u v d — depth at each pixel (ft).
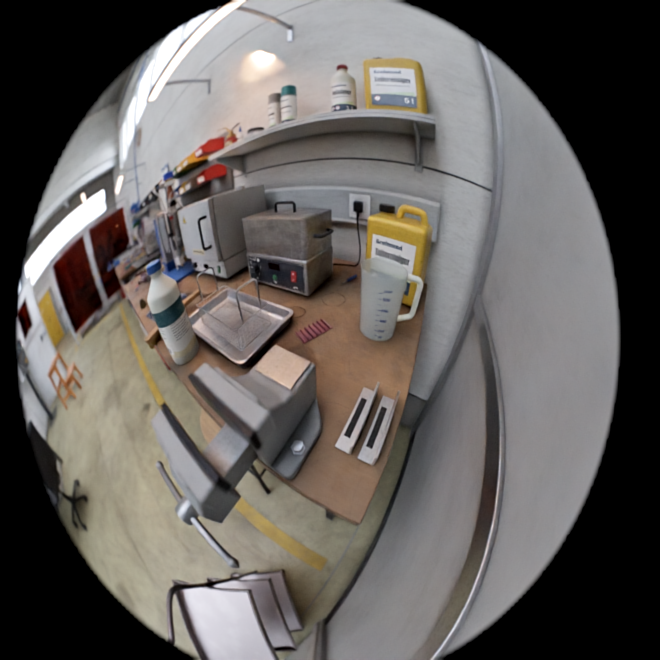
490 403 0.985
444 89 0.791
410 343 1.546
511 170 0.725
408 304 1.890
